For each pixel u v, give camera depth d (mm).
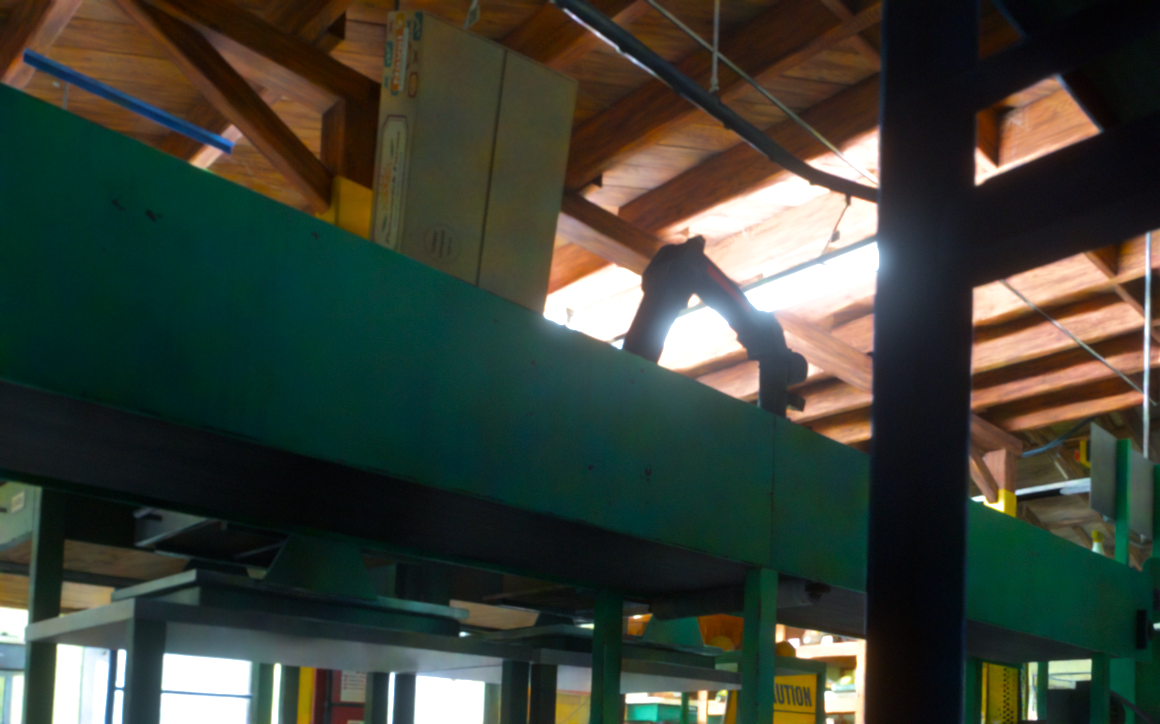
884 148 605
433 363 1156
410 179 1866
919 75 635
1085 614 2522
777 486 1618
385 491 1225
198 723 6637
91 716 6041
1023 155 4220
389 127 1919
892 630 608
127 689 1395
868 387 6442
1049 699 3118
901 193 619
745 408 1561
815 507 1693
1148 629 2760
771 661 1604
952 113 555
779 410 1940
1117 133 514
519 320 1245
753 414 1575
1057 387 6724
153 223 938
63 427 1009
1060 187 533
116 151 915
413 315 1137
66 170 886
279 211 1025
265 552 1832
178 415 953
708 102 2462
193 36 3370
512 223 2017
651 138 4133
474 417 1196
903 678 617
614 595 1843
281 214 1027
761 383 1916
